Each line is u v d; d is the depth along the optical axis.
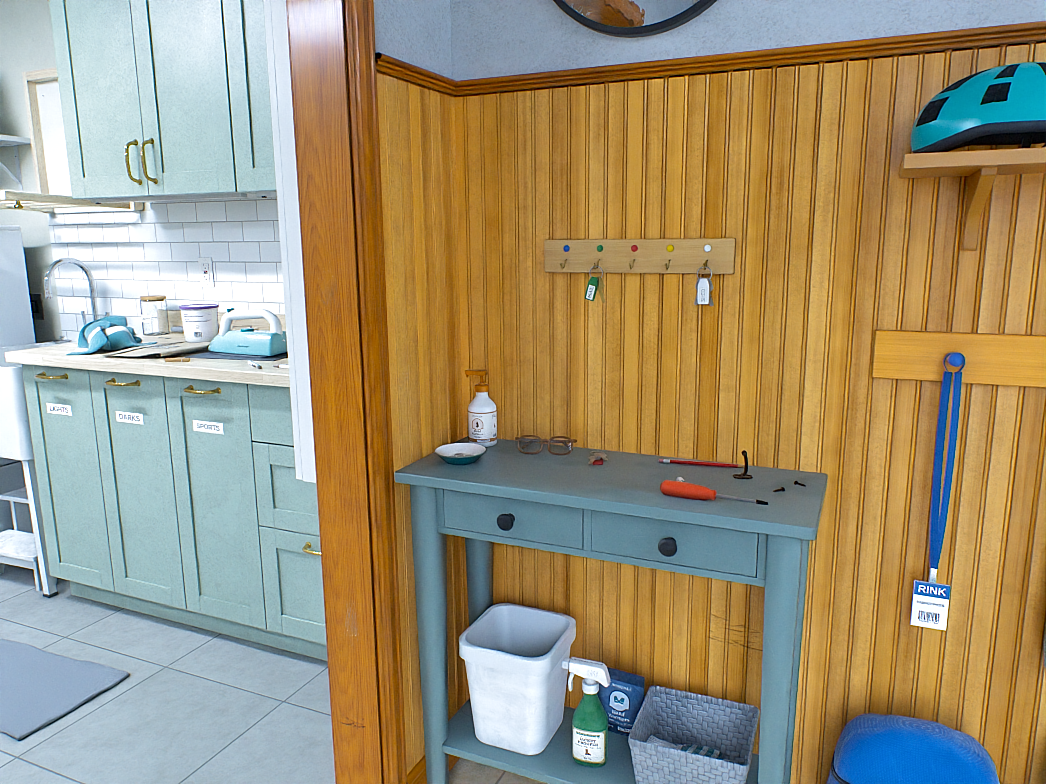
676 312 1.600
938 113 1.212
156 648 2.474
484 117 1.696
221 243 2.936
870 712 1.584
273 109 1.553
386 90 1.484
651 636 1.758
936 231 1.384
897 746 1.367
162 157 2.552
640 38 1.543
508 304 1.752
